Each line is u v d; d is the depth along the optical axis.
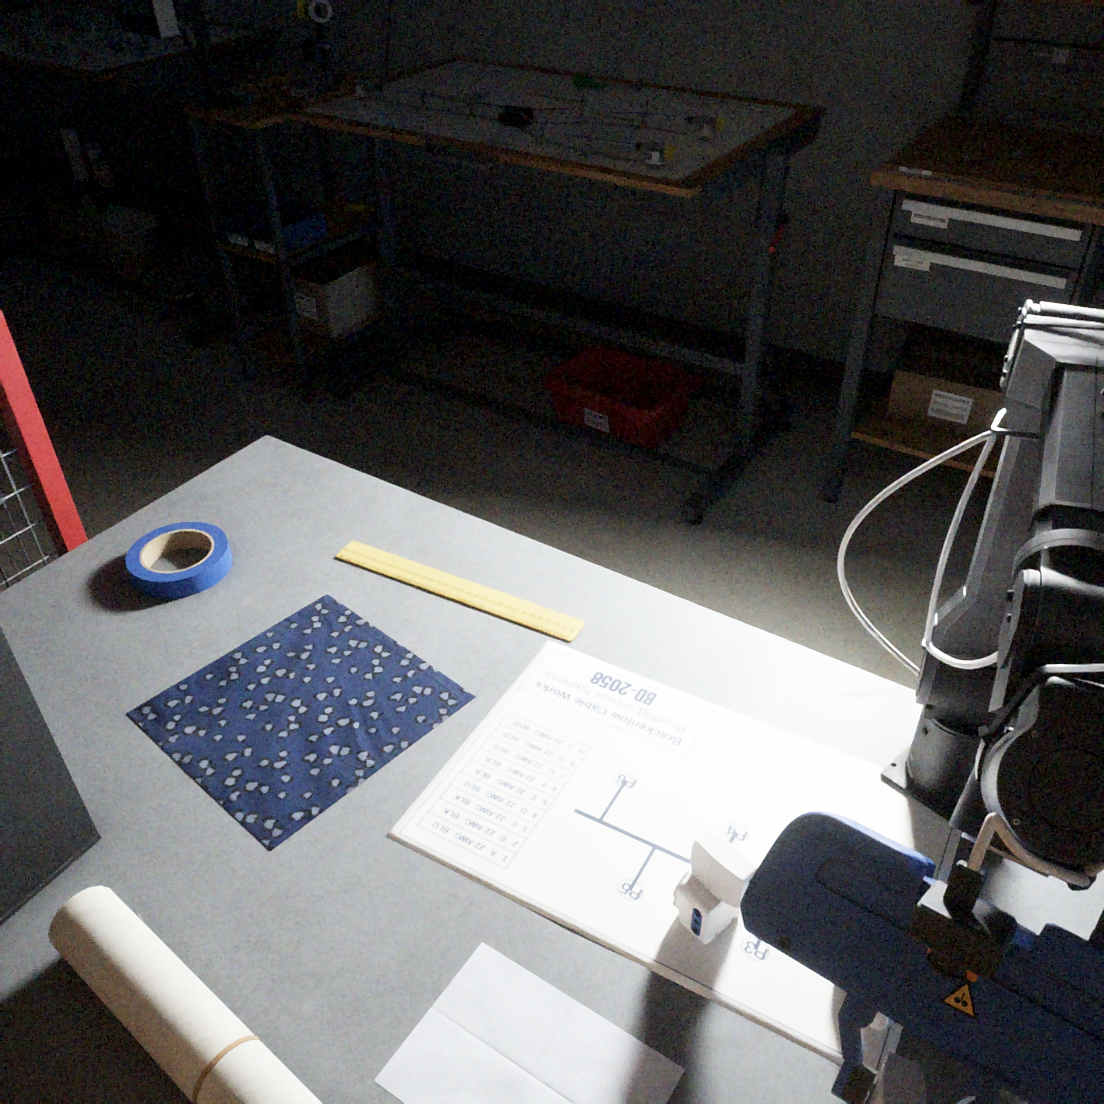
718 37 2.897
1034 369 0.634
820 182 2.952
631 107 2.643
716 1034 0.727
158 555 1.177
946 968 0.419
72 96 4.686
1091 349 0.619
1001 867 0.834
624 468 2.925
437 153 2.440
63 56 3.172
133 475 2.929
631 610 1.094
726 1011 0.740
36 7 3.904
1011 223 2.105
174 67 3.190
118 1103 0.694
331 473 1.316
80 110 4.707
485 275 3.849
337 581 1.140
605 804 0.890
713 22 2.882
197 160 2.935
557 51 3.200
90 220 3.960
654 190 2.170
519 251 3.703
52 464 1.203
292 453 1.356
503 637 1.063
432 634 1.068
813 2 2.708
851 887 0.495
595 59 3.142
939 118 2.526
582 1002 0.747
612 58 3.110
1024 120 2.502
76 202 4.156
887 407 2.700
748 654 1.038
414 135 2.466
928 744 0.860
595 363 3.200
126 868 0.844
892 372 2.946
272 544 1.196
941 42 2.589
